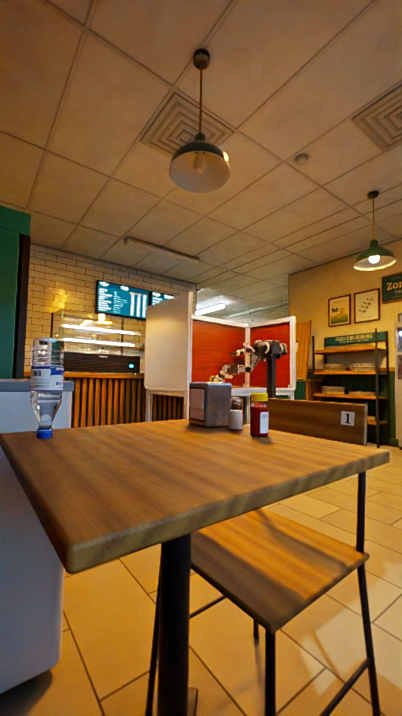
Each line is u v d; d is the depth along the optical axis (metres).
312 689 0.872
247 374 3.999
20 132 2.558
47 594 0.877
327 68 1.994
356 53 1.900
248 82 2.096
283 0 1.643
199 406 0.860
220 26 1.768
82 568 0.244
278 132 2.512
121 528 0.269
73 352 2.877
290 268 5.513
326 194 3.329
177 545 0.614
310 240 4.414
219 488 0.371
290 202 3.487
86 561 0.245
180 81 2.091
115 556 0.260
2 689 0.807
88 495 0.342
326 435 0.854
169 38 1.834
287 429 0.954
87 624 1.089
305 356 4.951
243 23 1.751
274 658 0.531
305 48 1.877
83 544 0.246
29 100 2.260
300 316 5.584
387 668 0.940
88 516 0.290
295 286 5.703
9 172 3.059
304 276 5.556
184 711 0.608
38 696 0.840
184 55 1.929
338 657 0.975
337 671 0.928
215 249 4.772
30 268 4.630
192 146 1.718
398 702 0.840
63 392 0.923
